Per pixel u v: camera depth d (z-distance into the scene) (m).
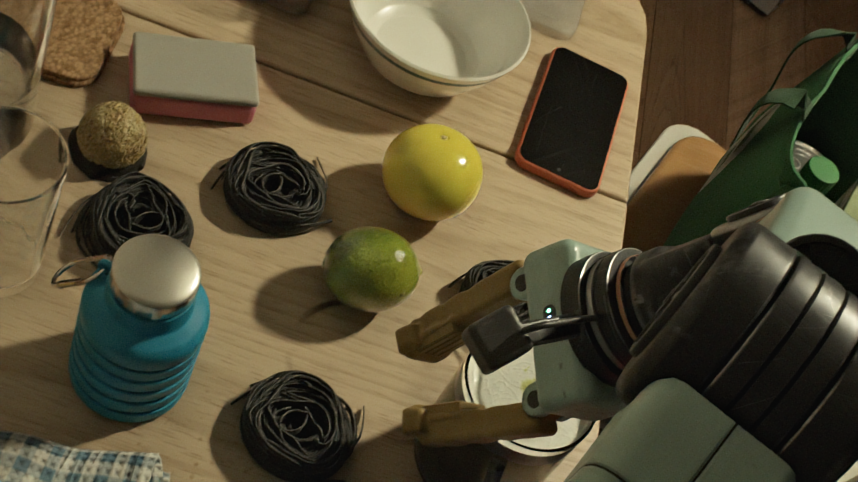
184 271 0.722
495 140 1.033
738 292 0.378
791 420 0.373
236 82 0.939
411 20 1.064
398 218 0.954
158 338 0.730
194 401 0.813
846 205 1.239
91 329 0.728
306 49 1.021
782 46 2.513
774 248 0.392
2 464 0.723
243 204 0.892
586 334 0.633
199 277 0.727
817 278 0.391
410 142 0.921
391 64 0.976
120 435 0.783
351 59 1.031
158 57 0.928
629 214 1.439
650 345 0.388
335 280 0.860
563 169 1.025
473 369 0.782
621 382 0.402
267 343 0.856
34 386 0.782
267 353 0.851
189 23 0.995
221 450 0.800
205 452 0.796
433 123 1.021
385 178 0.932
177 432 0.797
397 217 0.954
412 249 0.877
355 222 0.938
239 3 1.026
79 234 0.855
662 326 0.394
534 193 1.014
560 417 0.681
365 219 0.943
